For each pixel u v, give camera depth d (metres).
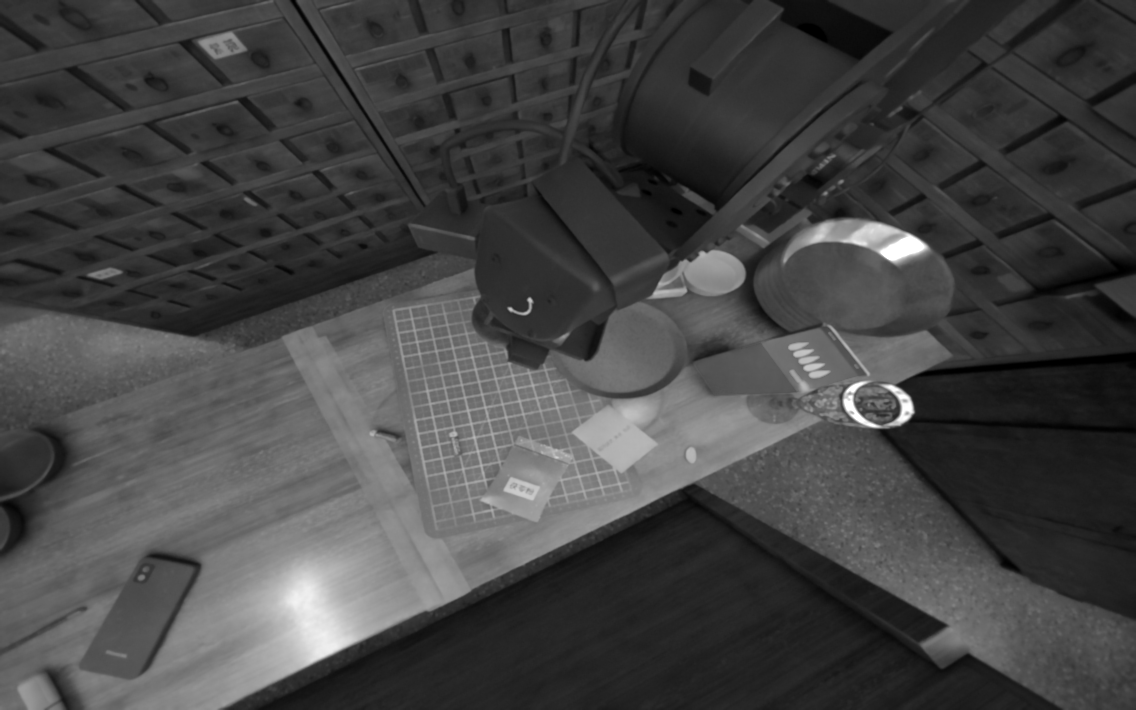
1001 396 0.868
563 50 0.849
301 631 0.383
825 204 0.968
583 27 0.812
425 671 0.871
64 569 0.395
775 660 0.532
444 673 0.832
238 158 0.782
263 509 0.417
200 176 0.786
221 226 0.932
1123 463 0.730
